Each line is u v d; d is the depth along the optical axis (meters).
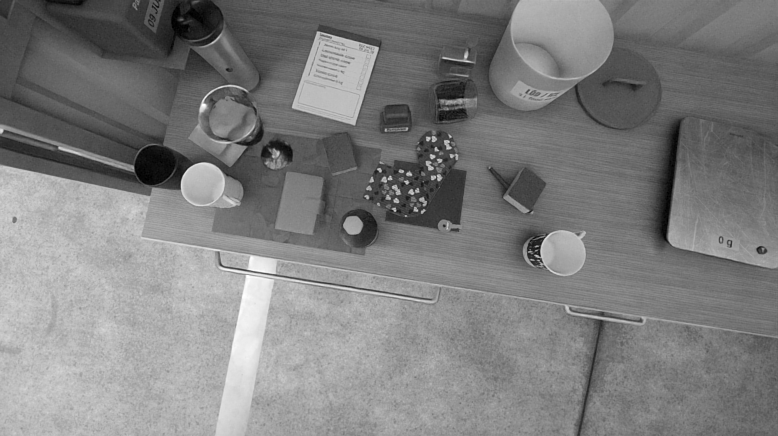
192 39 0.488
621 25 0.713
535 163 0.652
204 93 0.667
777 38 0.681
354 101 0.658
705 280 0.627
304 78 0.663
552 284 0.625
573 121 0.662
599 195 0.645
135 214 1.541
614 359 1.472
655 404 1.450
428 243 0.633
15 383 1.451
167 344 1.474
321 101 0.658
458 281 0.625
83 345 1.472
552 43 0.653
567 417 1.443
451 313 1.493
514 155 0.654
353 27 0.684
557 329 1.487
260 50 0.678
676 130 0.661
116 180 0.761
